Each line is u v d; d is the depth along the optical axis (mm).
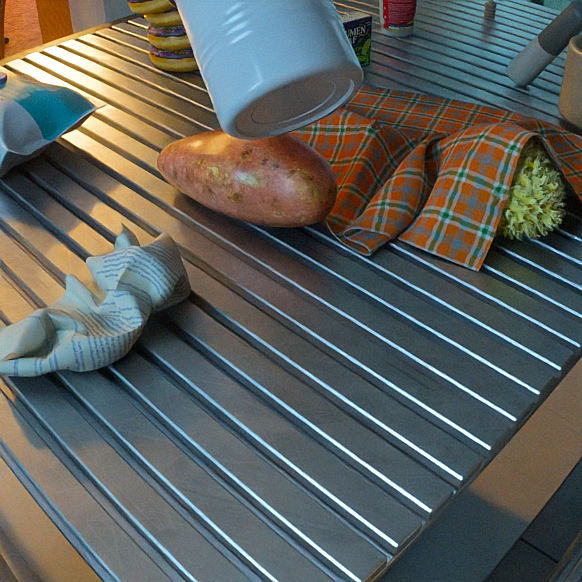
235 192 606
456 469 438
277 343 534
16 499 1106
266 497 425
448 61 974
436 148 683
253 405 485
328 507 432
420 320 551
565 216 673
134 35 1084
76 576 997
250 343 551
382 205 643
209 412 496
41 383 500
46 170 746
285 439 461
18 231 655
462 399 486
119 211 696
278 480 435
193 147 646
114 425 470
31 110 725
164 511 416
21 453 449
